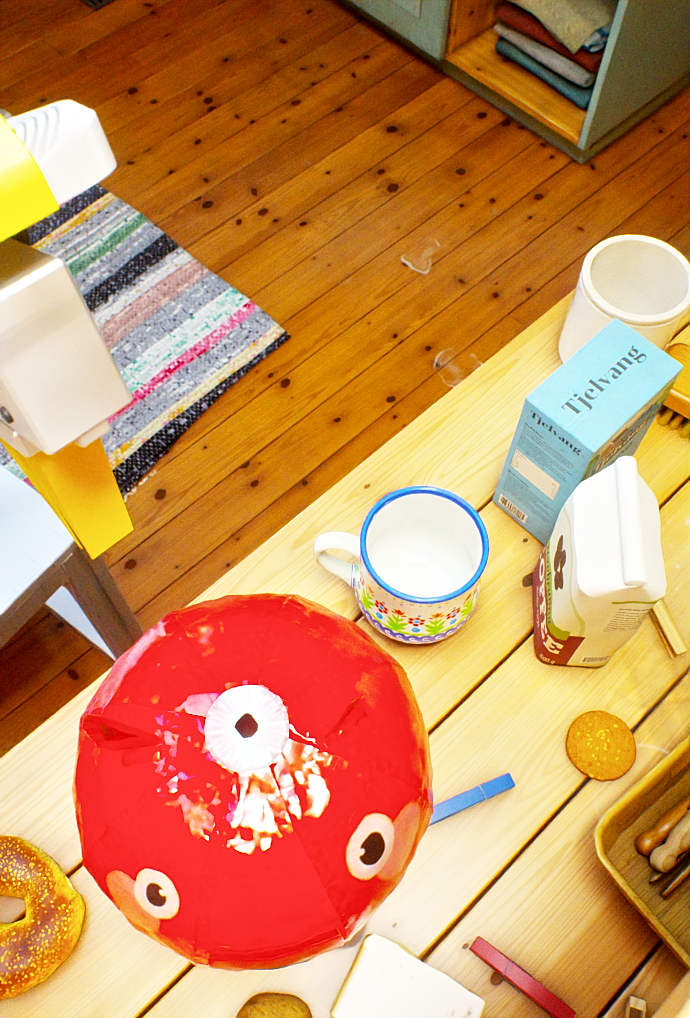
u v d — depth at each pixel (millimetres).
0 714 1387
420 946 590
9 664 1424
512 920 597
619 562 543
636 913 599
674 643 673
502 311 1752
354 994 550
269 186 1911
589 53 1777
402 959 559
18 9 2190
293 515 1546
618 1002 575
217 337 1718
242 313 1745
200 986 579
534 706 664
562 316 833
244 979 581
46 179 245
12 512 907
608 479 572
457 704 670
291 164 1941
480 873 610
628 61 1717
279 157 1951
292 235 1846
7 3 2201
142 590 1482
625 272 777
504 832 623
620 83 1756
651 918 520
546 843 619
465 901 602
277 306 1759
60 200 250
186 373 1679
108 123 2002
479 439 771
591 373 617
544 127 1952
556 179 1918
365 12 2153
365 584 640
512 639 688
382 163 1942
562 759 646
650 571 545
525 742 651
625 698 666
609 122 1841
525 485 682
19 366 265
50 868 594
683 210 1876
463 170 1932
